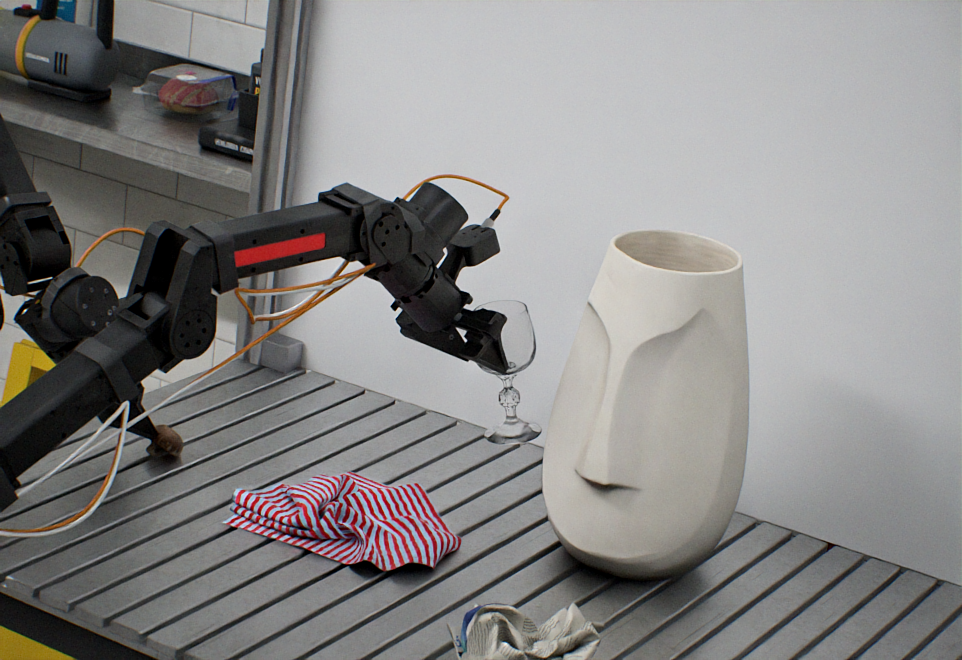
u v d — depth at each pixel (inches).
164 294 92.99
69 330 100.84
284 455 109.17
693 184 106.97
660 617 97.91
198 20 142.14
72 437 107.88
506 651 90.78
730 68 104.74
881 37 100.82
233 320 145.81
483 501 107.09
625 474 98.20
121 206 148.52
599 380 99.03
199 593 94.48
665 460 98.18
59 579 94.31
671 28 105.75
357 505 103.86
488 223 103.53
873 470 105.65
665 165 107.47
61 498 101.36
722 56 104.80
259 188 117.32
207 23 141.84
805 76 103.02
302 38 115.18
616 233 109.54
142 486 104.05
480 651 91.89
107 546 97.45
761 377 107.44
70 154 149.82
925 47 99.91
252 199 117.65
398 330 116.92
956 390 102.76
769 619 99.03
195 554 97.87
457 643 92.65
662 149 107.36
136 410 104.50
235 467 107.10
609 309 97.68
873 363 104.48
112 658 92.14
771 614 99.52
